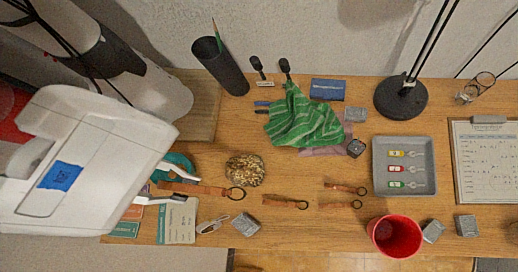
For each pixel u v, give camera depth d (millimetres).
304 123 324
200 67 402
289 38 326
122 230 343
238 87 360
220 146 370
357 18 289
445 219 347
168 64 397
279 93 388
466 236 327
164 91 315
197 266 779
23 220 125
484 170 357
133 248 523
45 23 187
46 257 364
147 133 152
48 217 133
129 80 273
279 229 345
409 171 358
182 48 355
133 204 350
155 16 296
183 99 348
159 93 311
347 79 393
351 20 292
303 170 362
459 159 361
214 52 324
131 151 150
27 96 275
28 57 333
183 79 376
